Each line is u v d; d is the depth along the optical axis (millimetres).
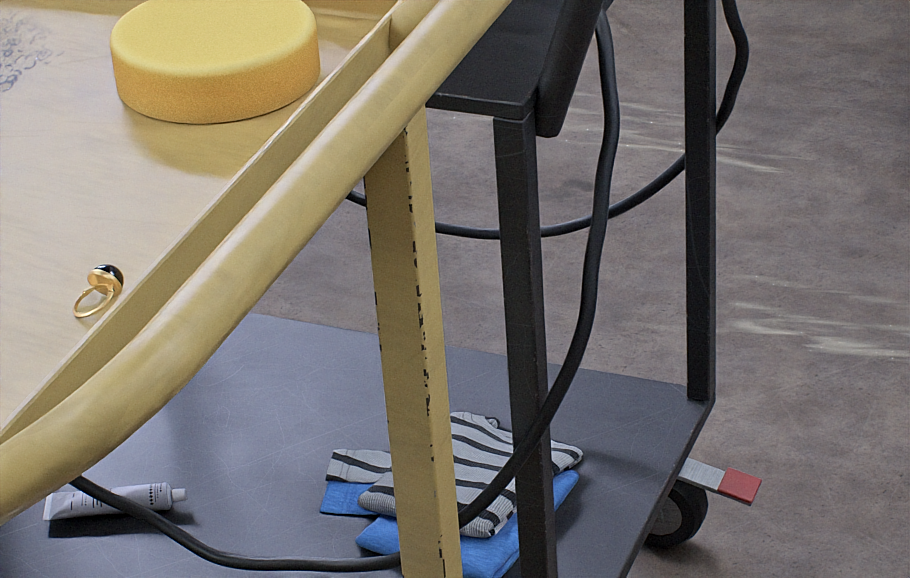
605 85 1404
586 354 2162
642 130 2531
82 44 1176
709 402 1877
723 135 2511
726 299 2230
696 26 1689
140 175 1054
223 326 813
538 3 1433
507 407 1885
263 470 1830
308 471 1825
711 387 1874
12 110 1117
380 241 1228
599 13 1305
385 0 1176
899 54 2652
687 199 1775
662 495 1777
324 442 1857
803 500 1955
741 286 2248
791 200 2384
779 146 2483
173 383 790
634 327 2197
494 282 2280
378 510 1752
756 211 2369
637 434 1843
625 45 2711
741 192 2403
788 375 2114
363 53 1103
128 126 1096
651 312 2217
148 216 1022
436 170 2480
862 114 2534
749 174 2435
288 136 1037
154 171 1057
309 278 2305
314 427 1876
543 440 1460
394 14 1128
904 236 2311
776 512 1943
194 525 1774
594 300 1411
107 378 784
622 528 1741
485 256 2323
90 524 1782
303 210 868
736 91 1713
